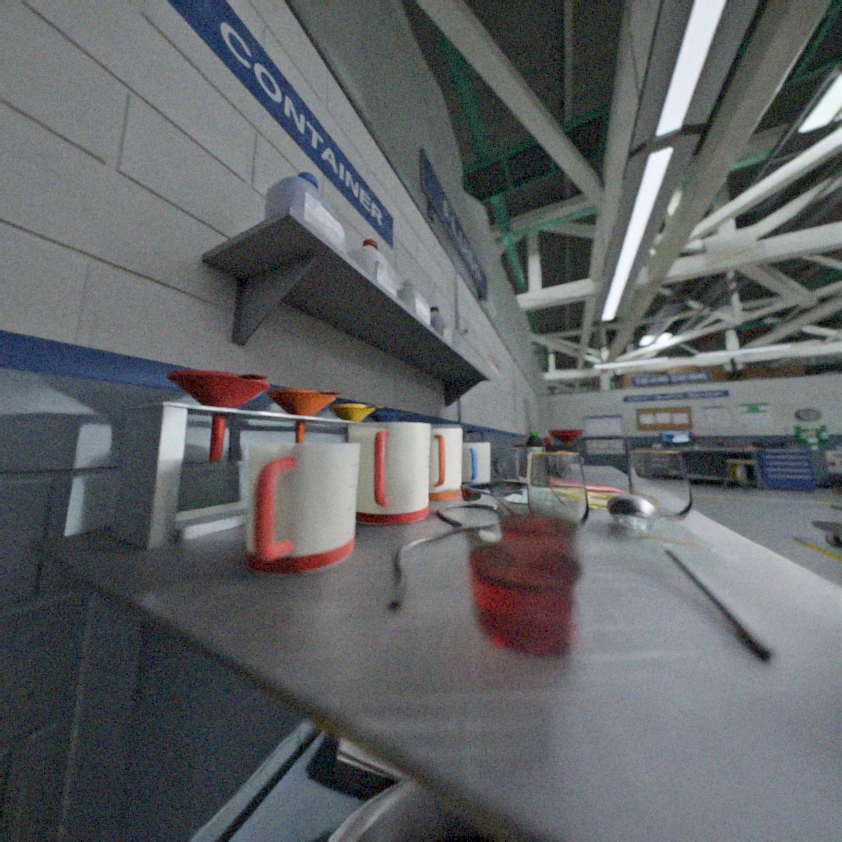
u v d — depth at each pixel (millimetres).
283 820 494
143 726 428
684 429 5850
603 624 182
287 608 201
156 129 491
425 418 1361
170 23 521
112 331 426
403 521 406
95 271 418
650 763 103
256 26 681
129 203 453
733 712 122
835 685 136
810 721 118
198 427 518
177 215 511
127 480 354
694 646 162
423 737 112
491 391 2655
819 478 4962
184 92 534
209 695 505
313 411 558
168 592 223
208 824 494
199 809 485
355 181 987
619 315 3609
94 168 421
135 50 473
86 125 416
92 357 406
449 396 1593
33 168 371
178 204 513
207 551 308
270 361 655
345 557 283
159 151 493
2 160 350
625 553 299
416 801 468
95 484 401
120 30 458
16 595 339
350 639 169
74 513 382
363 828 426
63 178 393
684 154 1599
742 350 5001
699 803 92
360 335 908
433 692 133
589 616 190
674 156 1627
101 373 413
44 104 383
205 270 546
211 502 528
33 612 348
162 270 486
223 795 514
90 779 311
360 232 997
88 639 317
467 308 2139
